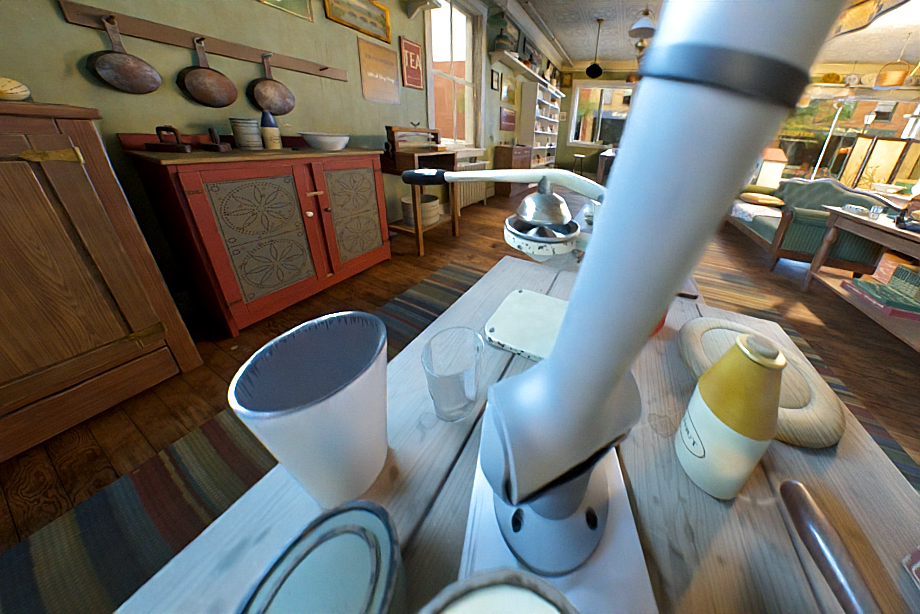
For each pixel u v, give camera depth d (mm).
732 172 68
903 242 1331
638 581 162
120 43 936
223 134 1260
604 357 112
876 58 4231
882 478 234
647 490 218
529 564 162
